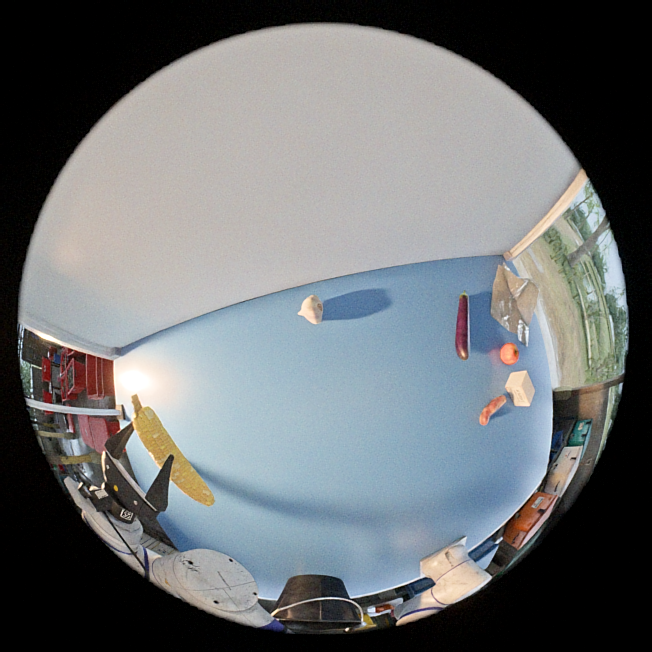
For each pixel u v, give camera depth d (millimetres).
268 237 305
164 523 249
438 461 366
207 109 67
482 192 240
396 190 253
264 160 164
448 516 295
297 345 460
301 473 371
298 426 406
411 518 312
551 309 1466
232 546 266
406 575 192
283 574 226
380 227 347
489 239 438
